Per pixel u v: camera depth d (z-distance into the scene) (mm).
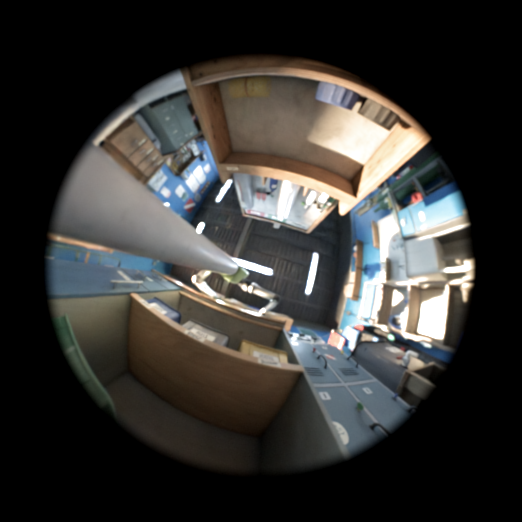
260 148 548
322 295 2922
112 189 55
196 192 2743
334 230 3307
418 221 532
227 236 3334
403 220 728
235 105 270
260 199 1160
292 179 562
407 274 656
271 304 964
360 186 441
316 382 292
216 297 1065
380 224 1479
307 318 2840
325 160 490
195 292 706
